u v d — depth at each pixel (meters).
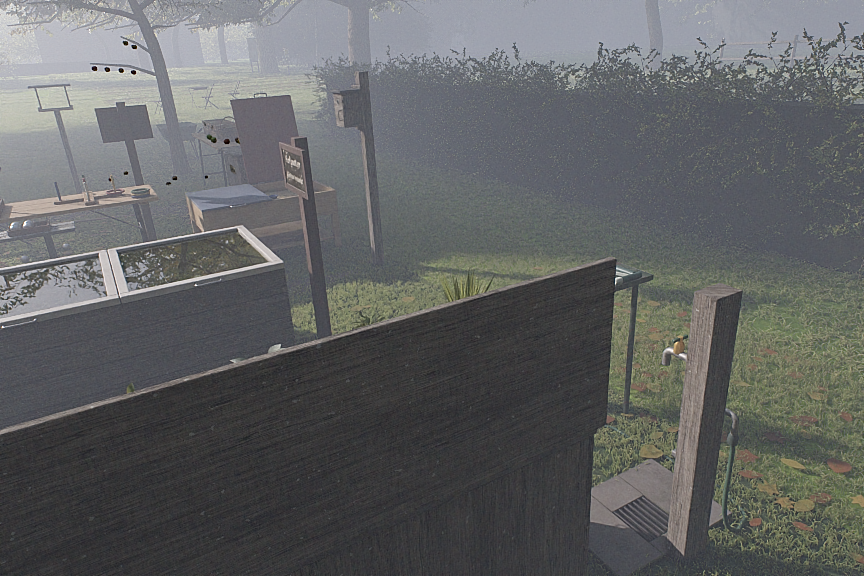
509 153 7.909
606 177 6.521
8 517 0.910
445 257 5.395
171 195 8.418
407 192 7.881
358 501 1.236
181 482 1.029
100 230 6.916
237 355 3.295
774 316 4.001
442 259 5.379
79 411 0.916
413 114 9.708
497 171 8.232
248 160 5.999
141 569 1.041
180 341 3.116
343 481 1.201
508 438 1.404
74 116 20.609
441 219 6.524
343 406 1.148
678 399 3.139
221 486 1.069
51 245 5.313
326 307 3.604
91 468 0.948
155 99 25.824
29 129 17.268
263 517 1.132
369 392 1.168
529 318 1.323
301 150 3.092
